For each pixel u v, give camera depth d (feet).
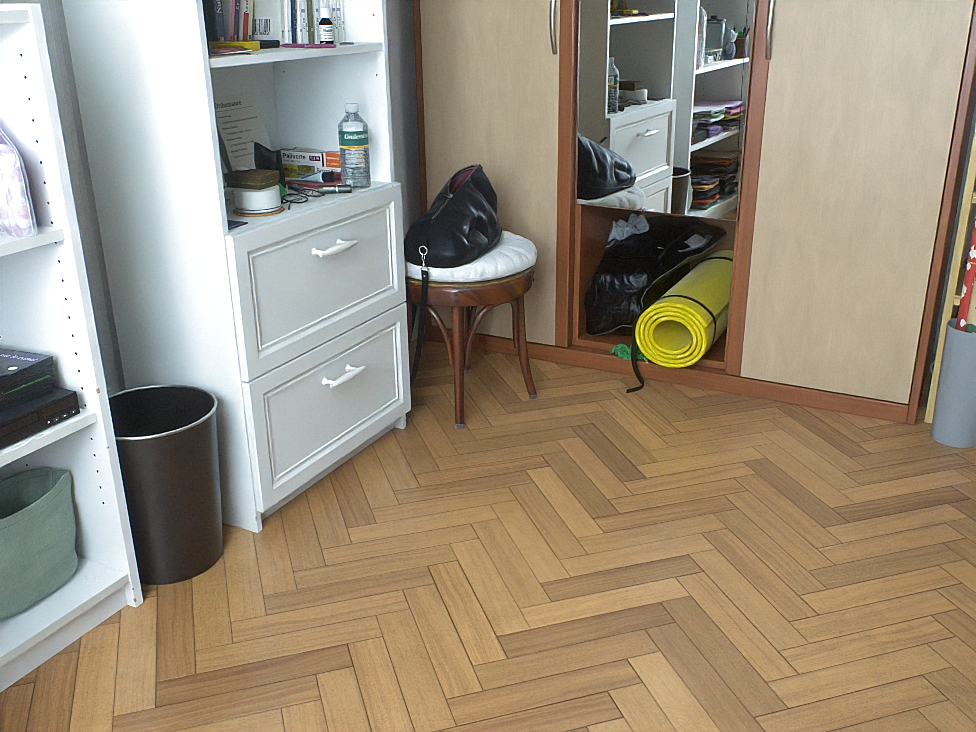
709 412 8.461
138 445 5.641
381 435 8.065
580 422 8.292
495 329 9.799
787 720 4.913
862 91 7.491
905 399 8.131
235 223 6.105
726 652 5.418
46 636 5.303
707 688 5.142
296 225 6.380
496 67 8.835
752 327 8.539
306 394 6.827
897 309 7.916
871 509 6.875
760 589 5.979
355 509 6.943
